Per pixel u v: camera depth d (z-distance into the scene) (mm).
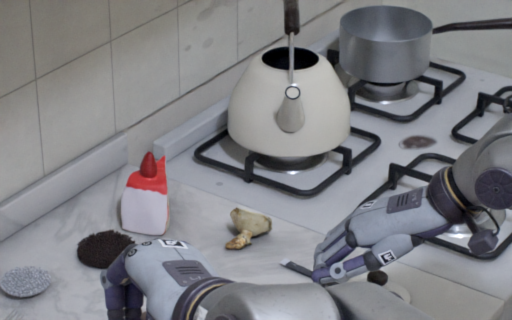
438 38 2435
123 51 1846
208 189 1876
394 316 859
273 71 1858
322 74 1865
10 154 1710
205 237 1743
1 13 1617
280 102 1845
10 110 1684
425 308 1603
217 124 2025
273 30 2164
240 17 2070
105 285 1091
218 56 2051
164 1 1891
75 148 1820
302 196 1859
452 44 2423
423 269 1699
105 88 1837
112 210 1802
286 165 1929
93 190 1849
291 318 865
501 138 1286
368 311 874
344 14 2139
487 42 2377
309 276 1658
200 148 1949
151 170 1741
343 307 895
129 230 1750
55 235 1746
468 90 2158
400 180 1899
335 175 1880
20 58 1671
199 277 1004
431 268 1700
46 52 1709
